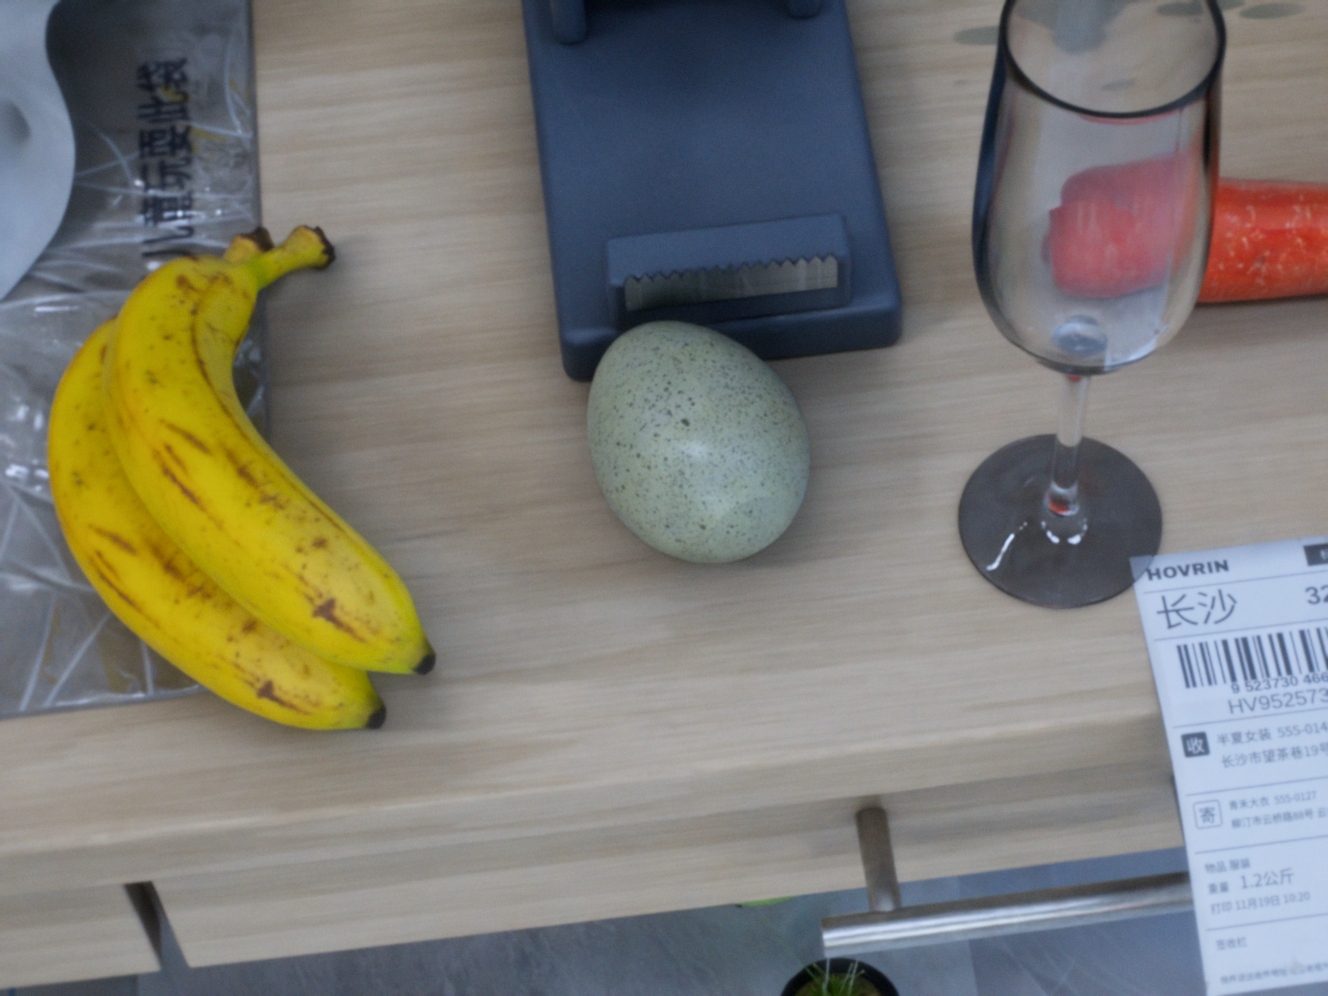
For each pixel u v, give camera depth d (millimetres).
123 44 1003
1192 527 897
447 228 960
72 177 974
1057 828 971
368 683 853
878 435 916
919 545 896
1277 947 845
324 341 939
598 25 970
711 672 876
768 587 890
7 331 944
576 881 961
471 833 875
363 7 1009
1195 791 854
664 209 932
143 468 840
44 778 863
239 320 892
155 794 860
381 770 862
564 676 876
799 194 933
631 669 877
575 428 920
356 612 820
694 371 858
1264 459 908
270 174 973
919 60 991
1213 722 862
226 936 964
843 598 887
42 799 860
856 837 958
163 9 1011
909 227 956
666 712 870
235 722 871
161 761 865
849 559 894
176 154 978
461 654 881
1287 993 1408
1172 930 1426
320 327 942
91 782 862
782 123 948
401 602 828
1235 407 918
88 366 896
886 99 982
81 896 929
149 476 839
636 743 865
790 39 965
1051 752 877
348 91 990
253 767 864
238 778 862
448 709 872
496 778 860
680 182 937
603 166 941
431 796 858
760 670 876
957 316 938
